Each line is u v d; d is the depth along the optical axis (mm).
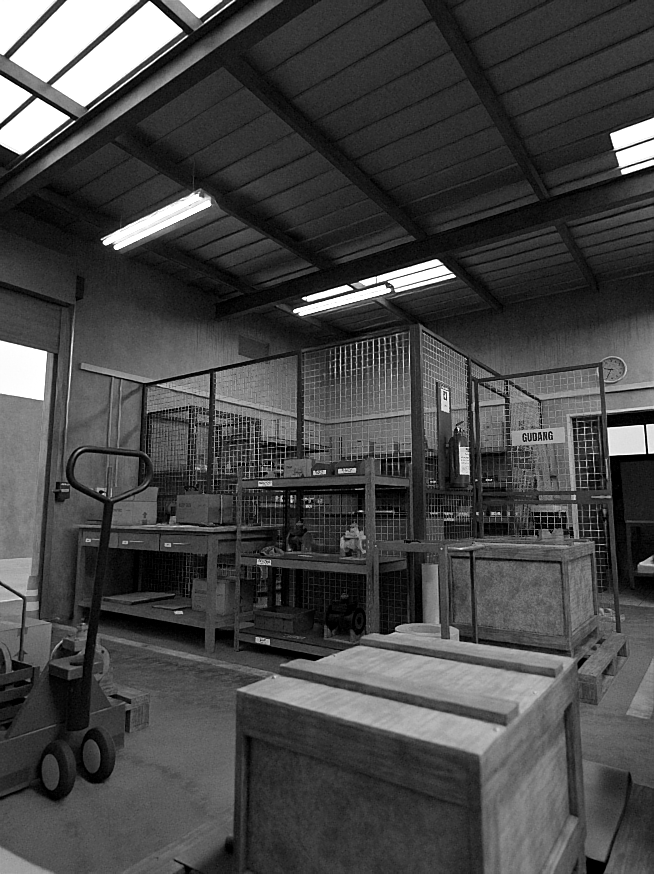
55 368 4983
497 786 848
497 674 1200
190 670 3356
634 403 5955
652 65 3220
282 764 1031
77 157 3597
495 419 6838
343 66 3260
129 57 3235
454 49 2990
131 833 1654
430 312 7241
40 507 4816
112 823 1707
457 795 815
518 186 4455
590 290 6349
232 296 6743
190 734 2391
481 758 805
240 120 3712
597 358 6224
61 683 2016
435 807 853
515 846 948
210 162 4158
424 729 895
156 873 1252
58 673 1944
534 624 3133
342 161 4006
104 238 4555
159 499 5654
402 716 951
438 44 3105
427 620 3343
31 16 2969
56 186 4470
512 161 4138
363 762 912
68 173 4298
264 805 1045
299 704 1010
